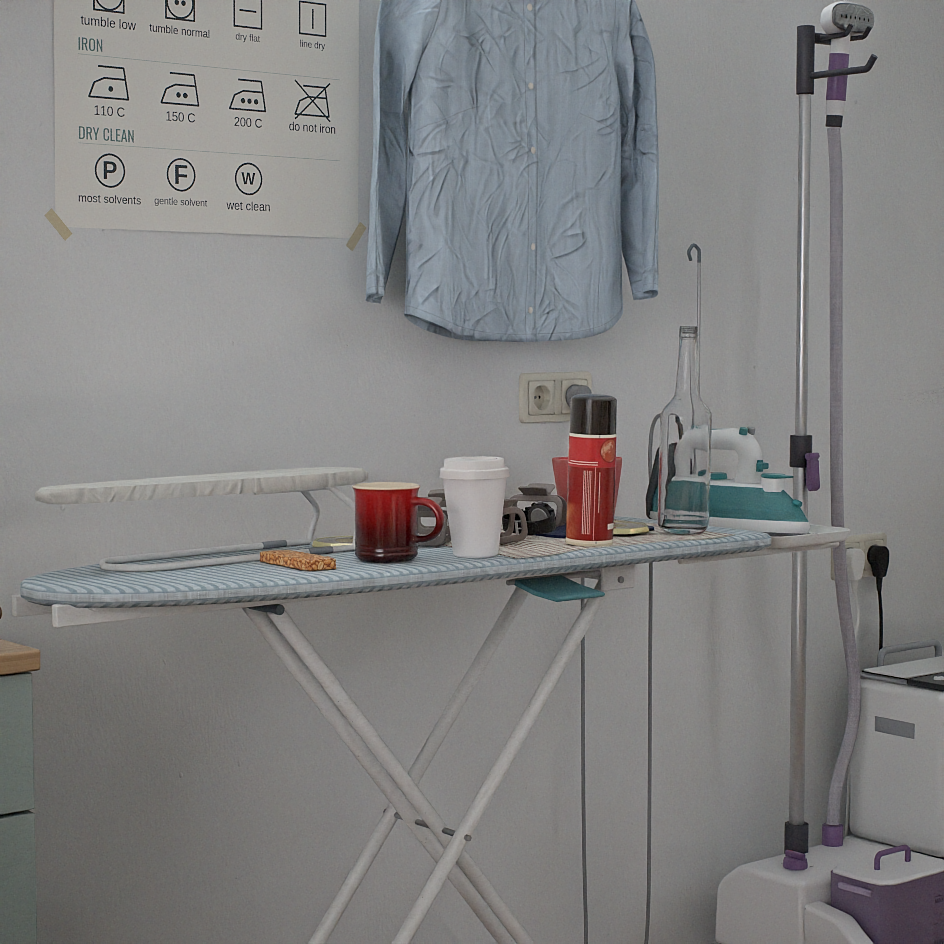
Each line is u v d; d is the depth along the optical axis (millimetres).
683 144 3418
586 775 3364
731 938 3459
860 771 3660
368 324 3025
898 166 3776
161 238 2793
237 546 2663
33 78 2657
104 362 2749
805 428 3461
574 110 3121
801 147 3424
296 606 2974
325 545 2694
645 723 3444
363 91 2994
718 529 2937
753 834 3634
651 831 3469
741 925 3439
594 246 3155
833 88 3449
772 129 3554
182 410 2831
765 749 3640
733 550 2829
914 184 3808
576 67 3118
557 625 3303
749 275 3539
